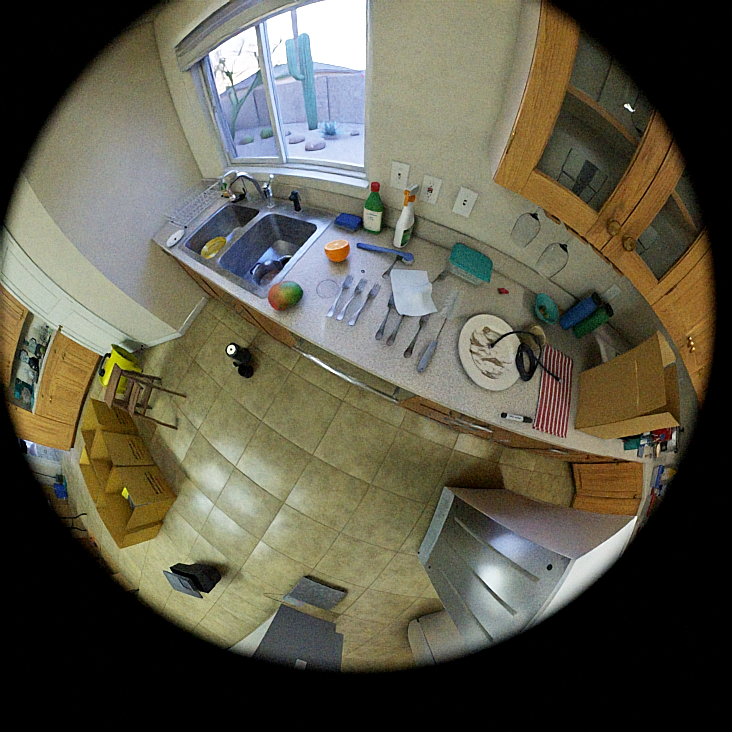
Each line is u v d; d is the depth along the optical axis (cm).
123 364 112.6
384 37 25.0
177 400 128.3
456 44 20.0
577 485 65.7
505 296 70.4
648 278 13.9
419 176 64.0
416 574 62.6
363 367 59.6
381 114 49.7
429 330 64.0
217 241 107.8
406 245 83.1
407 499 99.4
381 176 71.2
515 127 18.9
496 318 62.7
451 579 34.4
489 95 29.2
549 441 41.4
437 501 96.5
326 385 141.7
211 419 124.2
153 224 96.8
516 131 19.3
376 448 119.4
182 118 68.7
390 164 65.1
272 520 89.0
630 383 22.9
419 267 77.0
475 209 62.9
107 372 97.0
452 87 32.6
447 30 16.9
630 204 11.2
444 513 81.1
